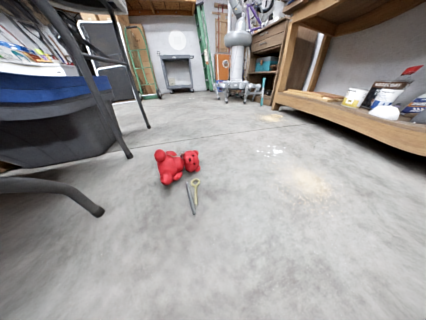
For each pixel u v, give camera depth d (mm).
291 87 1292
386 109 428
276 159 481
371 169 410
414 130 348
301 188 351
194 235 247
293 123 865
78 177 386
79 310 139
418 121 371
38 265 176
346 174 393
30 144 359
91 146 464
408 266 173
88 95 407
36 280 163
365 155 498
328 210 283
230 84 1366
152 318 136
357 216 258
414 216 244
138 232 246
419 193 301
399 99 605
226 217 283
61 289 154
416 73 545
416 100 500
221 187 362
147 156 506
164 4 1731
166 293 163
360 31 694
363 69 739
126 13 460
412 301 147
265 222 269
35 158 398
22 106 278
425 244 199
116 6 420
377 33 631
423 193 301
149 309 143
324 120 963
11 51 1373
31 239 209
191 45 2474
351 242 211
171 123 871
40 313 140
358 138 665
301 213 283
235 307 150
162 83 2783
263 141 615
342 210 278
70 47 230
